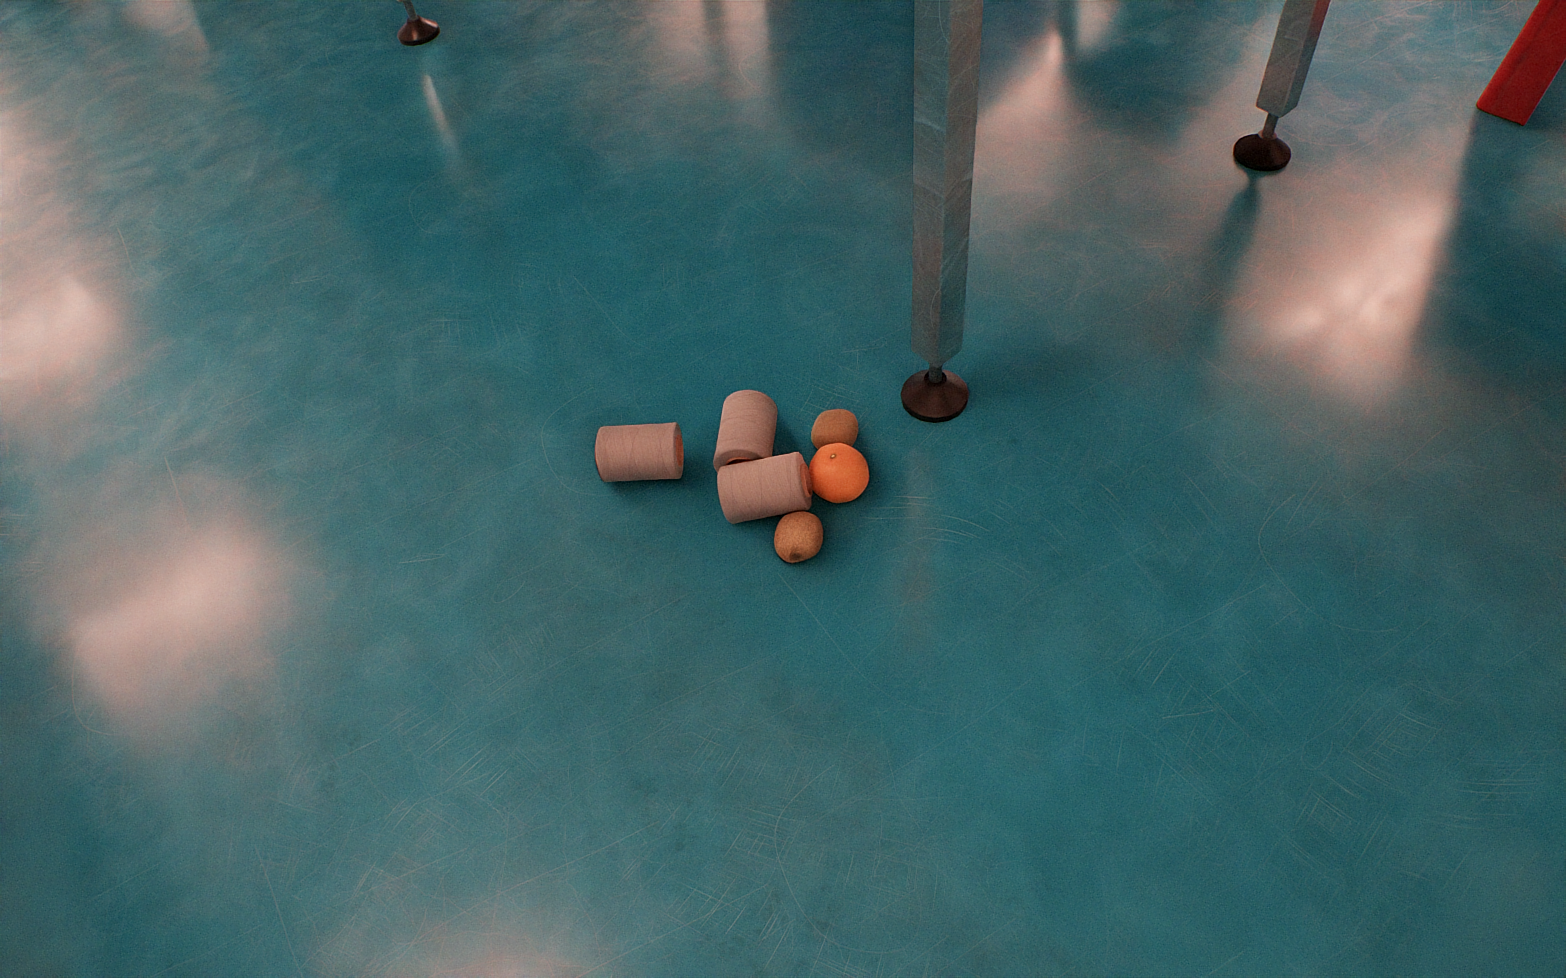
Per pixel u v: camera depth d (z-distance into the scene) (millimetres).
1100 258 1215
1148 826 817
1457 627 890
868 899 807
